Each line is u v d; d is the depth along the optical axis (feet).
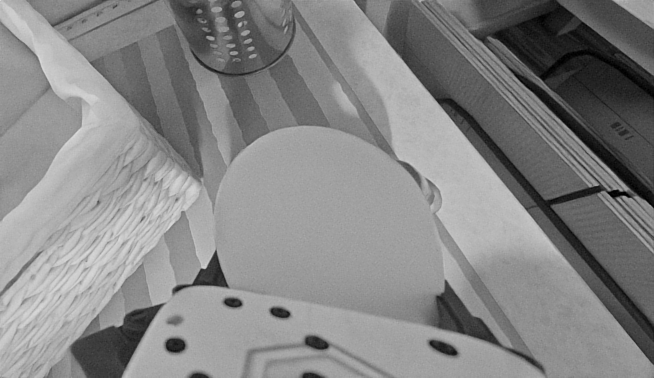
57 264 0.752
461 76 1.815
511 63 2.080
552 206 1.634
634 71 1.765
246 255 0.516
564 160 1.386
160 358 0.305
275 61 1.245
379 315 0.457
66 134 1.388
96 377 0.372
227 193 0.554
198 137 1.226
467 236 0.858
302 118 1.127
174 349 0.312
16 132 1.446
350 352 0.298
